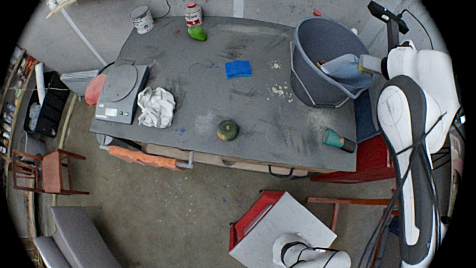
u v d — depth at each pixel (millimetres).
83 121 1685
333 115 717
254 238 771
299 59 527
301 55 502
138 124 712
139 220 1446
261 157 678
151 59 791
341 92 491
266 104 727
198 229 1439
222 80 754
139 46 818
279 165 759
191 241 1411
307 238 762
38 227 1283
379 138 676
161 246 1392
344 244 1361
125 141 1059
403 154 154
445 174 1042
